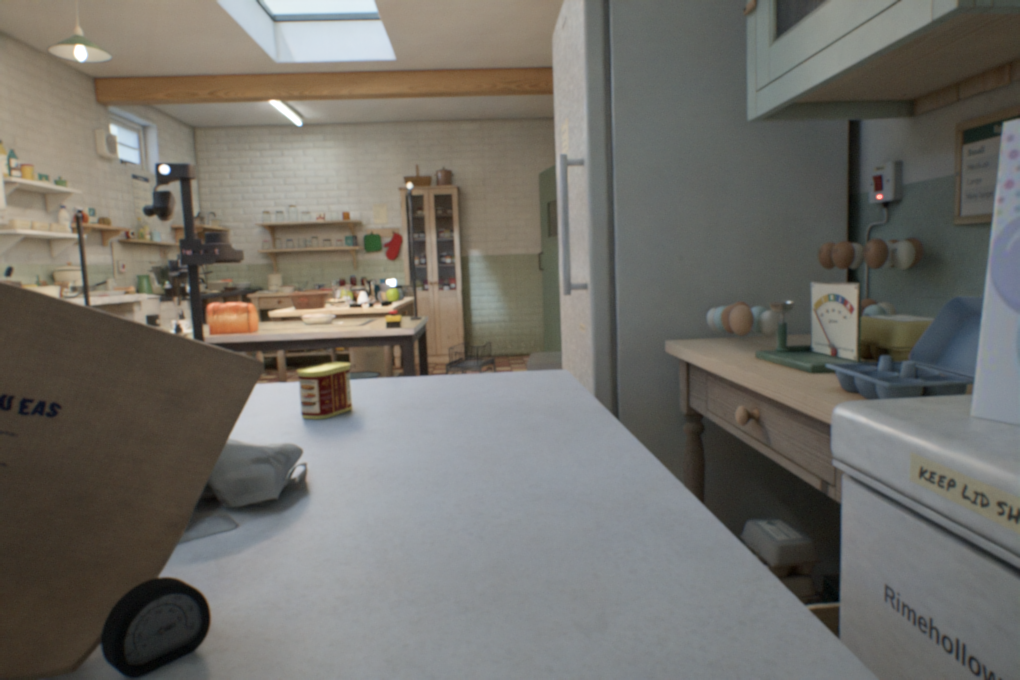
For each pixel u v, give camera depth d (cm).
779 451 104.1
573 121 173.2
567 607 47.0
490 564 54.3
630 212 157.5
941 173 132.7
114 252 536.1
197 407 48.9
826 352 112.0
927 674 49.2
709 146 157.0
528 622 45.2
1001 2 78.2
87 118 507.4
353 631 44.8
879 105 138.6
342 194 716.1
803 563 134.4
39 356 42.0
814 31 110.7
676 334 161.1
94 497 48.0
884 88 127.8
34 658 41.2
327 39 500.1
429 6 405.1
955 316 89.5
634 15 153.0
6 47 420.8
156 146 619.4
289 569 54.7
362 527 63.3
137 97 521.8
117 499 48.8
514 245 732.2
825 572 169.5
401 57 499.6
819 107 137.9
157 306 506.7
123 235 553.0
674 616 45.2
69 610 44.6
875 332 109.7
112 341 44.1
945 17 81.1
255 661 41.7
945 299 133.1
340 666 40.9
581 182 164.5
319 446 93.8
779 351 118.3
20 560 46.1
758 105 133.7
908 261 128.4
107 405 45.6
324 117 680.4
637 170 156.6
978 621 43.8
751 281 160.8
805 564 134.5
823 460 90.6
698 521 61.6
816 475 93.6
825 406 83.1
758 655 40.4
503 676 39.3
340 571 54.0
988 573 42.7
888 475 52.1
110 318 43.6
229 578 53.4
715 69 155.3
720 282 160.4
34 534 46.6
